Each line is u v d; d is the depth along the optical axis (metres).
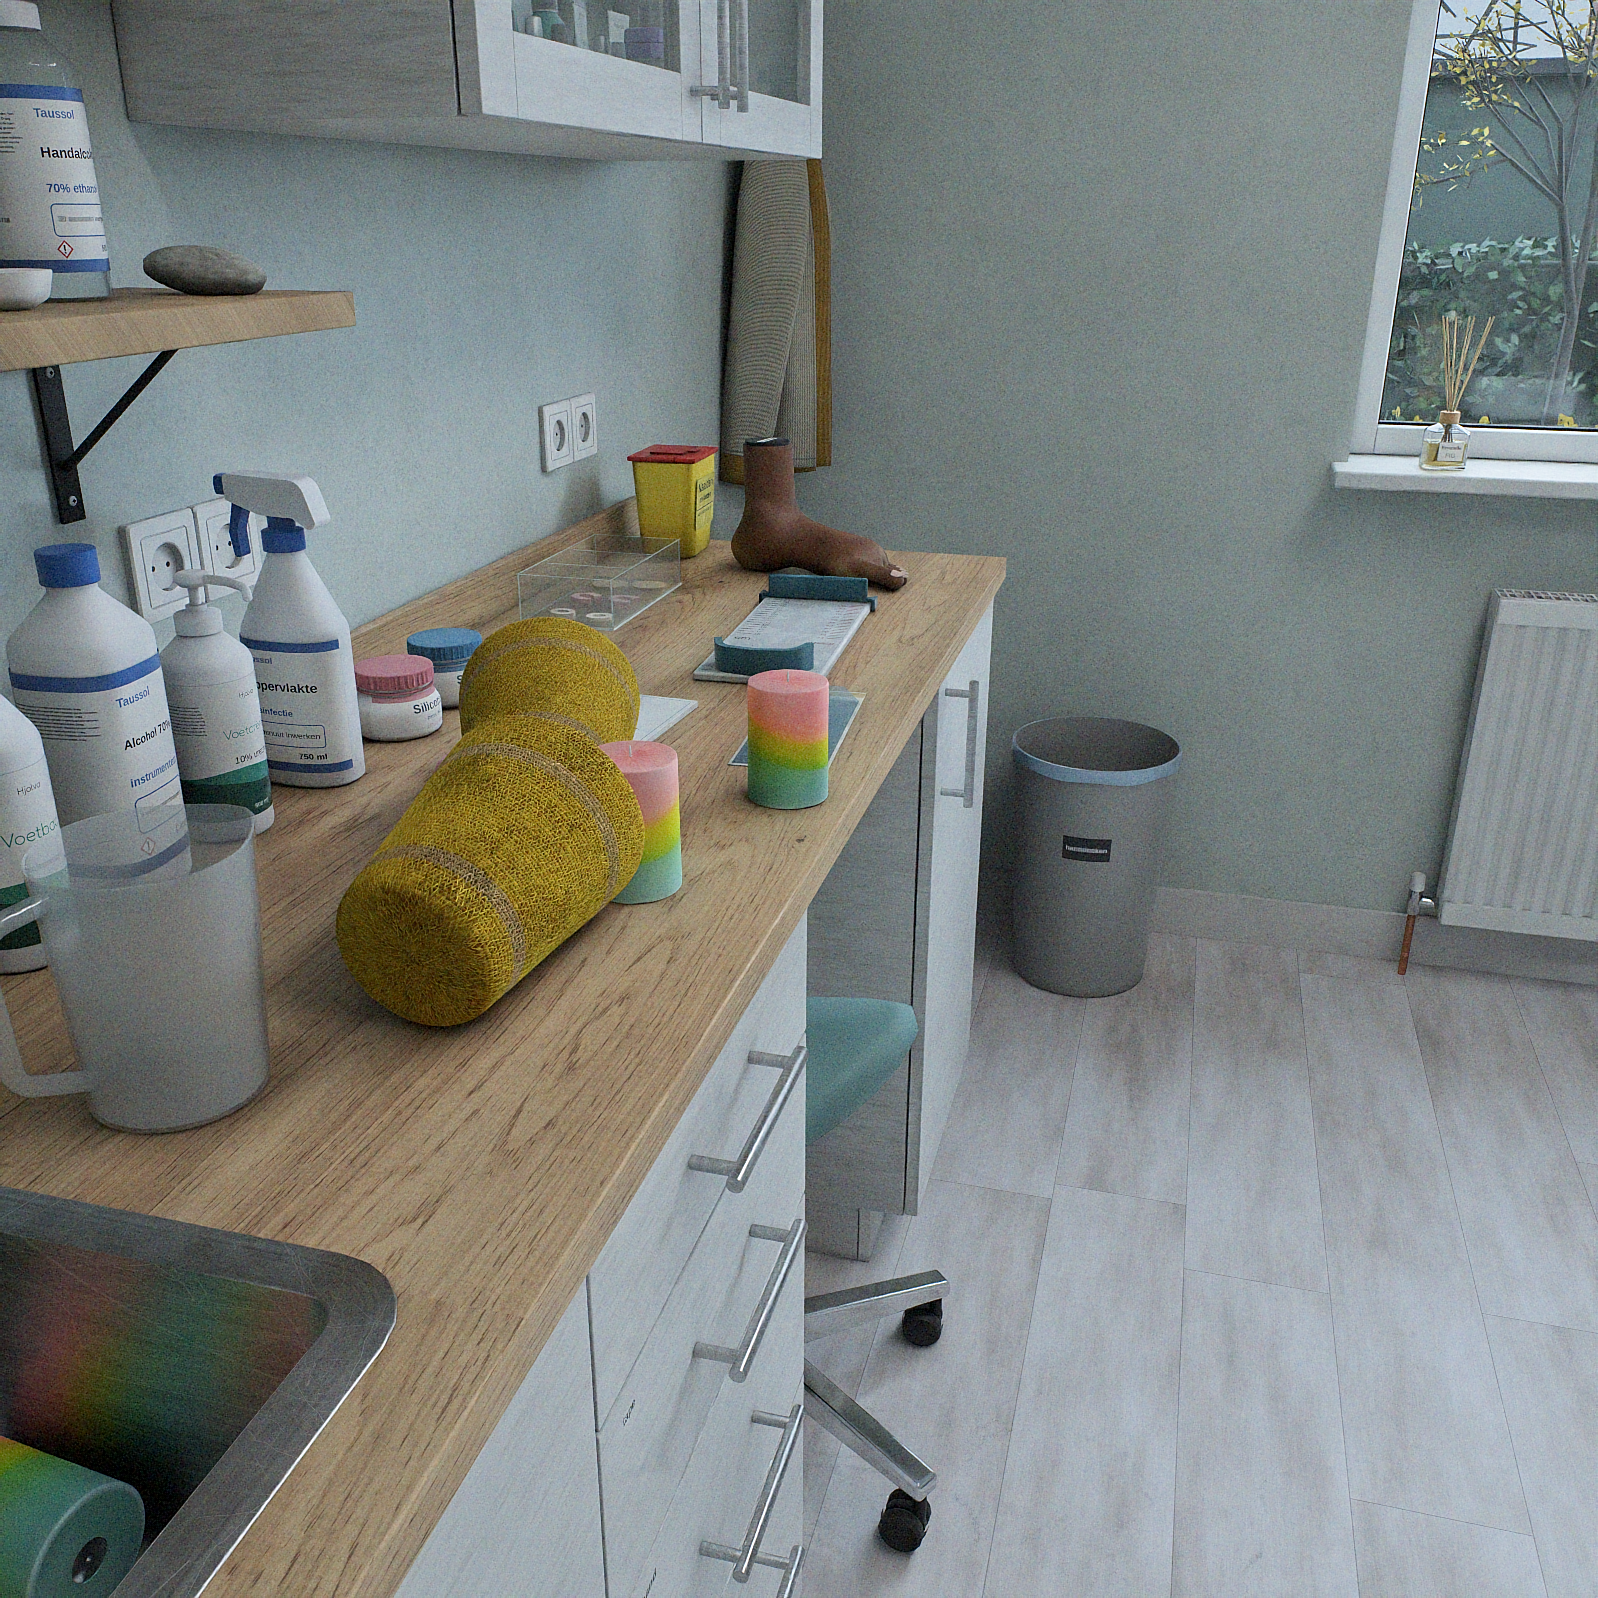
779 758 1.187
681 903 1.041
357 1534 0.545
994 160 2.544
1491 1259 2.046
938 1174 2.223
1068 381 2.643
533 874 0.873
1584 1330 1.916
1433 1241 2.081
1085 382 2.636
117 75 1.121
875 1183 1.982
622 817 0.949
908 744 1.740
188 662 1.084
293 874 1.085
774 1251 1.176
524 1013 0.898
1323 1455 1.722
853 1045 1.520
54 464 1.092
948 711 1.793
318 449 1.426
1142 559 2.721
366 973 0.869
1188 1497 1.666
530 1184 0.740
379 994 0.874
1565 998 2.725
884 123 2.570
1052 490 2.720
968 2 2.467
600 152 1.724
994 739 2.925
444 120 1.111
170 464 1.223
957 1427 1.761
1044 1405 1.793
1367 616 2.652
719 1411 1.058
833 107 2.582
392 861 0.844
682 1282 0.934
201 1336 0.689
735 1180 0.900
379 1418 0.597
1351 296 2.473
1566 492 2.403
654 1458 0.913
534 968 0.951
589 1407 0.788
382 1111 0.800
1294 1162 2.253
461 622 1.684
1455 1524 1.632
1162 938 2.946
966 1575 1.570
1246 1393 1.812
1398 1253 2.057
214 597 1.282
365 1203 0.726
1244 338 2.540
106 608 0.987
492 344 1.750
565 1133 0.781
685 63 1.439
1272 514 2.632
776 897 1.050
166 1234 0.701
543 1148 0.769
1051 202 2.544
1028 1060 2.522
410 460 1.595
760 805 1.213
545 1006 0.906
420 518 1.628
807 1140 1.496
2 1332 0.725
